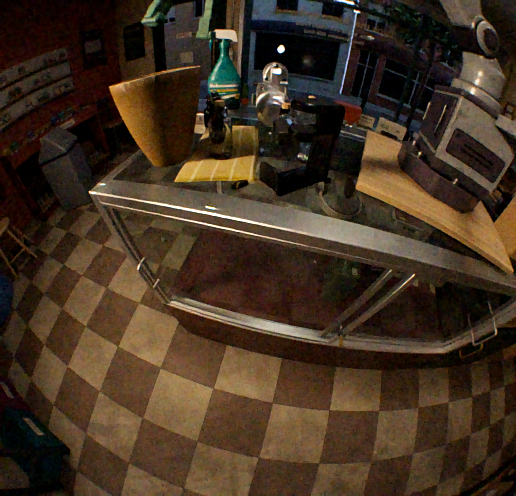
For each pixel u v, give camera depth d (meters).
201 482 0.499
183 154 0.317
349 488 0.472
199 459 0.586
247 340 0.740
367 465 0.553
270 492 0.489
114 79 1.982
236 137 0.406
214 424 0.719
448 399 0.718
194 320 0.702
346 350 0.608
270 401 0.818
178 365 0.892
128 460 0.494
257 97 0.441
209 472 0.545
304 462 0.604
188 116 0.263
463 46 0.134
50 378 0.636
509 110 0.925
